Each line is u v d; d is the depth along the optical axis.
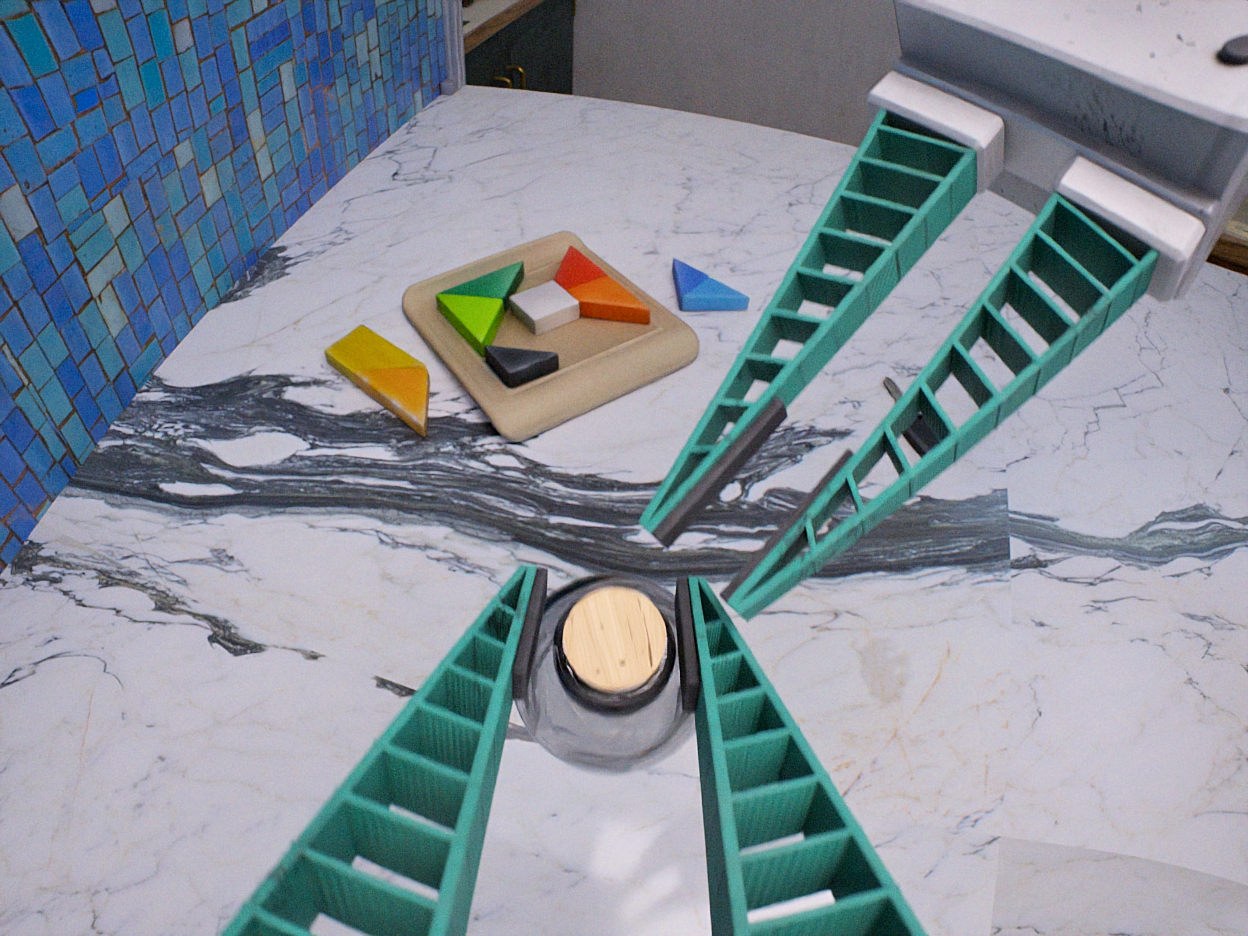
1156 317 0.681
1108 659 0.424
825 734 0.398
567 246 0.667
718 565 0.470
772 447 0.535
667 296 0.642
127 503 0.481
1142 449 0.549
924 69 0.142
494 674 0.114
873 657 0.430
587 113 0.885
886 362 0.600
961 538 0.487
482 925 0.325
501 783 0.376
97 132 0.427
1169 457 0.545
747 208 0.745
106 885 0.313
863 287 0.131
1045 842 0.348
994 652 0.430
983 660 0.427
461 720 0.094
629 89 1.811
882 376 0.588
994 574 0.468
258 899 0.061
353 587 0.450
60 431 0.472
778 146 0.846
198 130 0.532
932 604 0.453
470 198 0.742
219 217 0.598
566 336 0.578
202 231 0.582
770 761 0.096
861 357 0.602
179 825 0.341
